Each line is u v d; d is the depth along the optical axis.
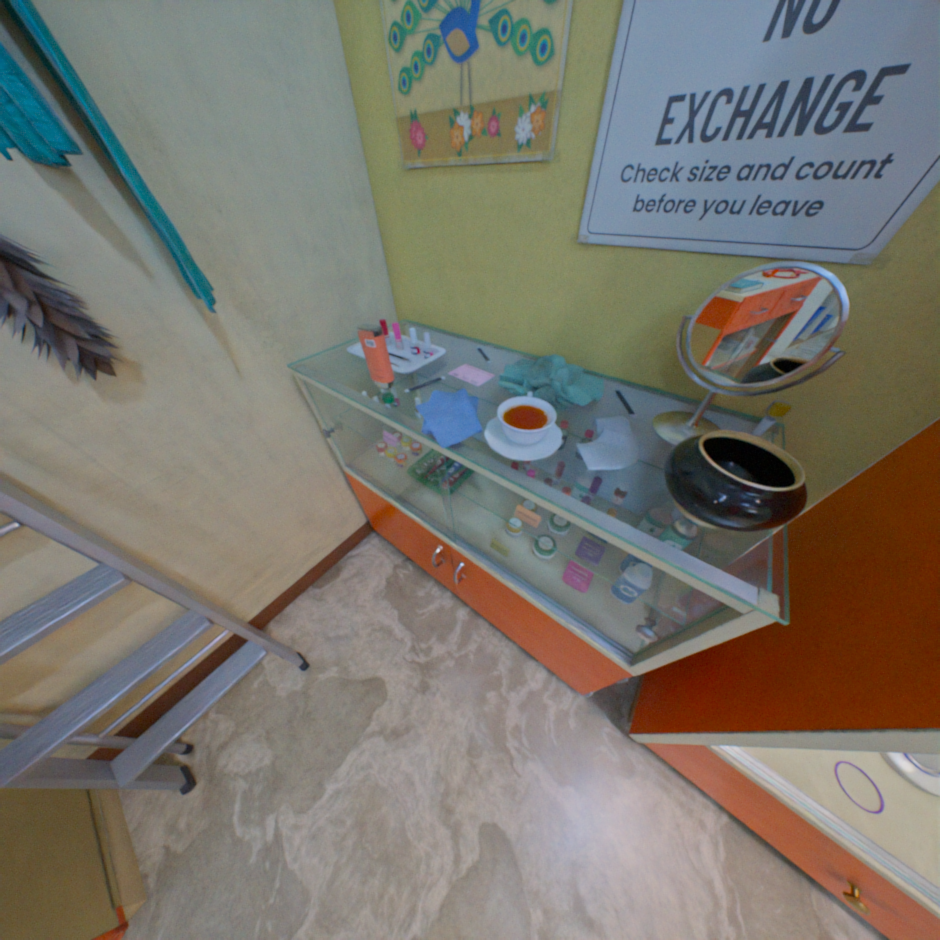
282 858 0.771
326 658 1.095
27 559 0.591
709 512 0.345
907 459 0.460
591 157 0.508
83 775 0.660
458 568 0.876
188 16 0.480
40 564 0.608
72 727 0.600
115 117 0.467
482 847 0.778
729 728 0.528
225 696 1.018
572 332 0.706
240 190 0.611
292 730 0.951
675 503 0.426
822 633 0.449
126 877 0.730
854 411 0.496
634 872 0.746
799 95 0.360
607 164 0.497
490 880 0.741
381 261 0.922
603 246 0.571
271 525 1.006
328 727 0.955
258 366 0.773
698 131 0.421
